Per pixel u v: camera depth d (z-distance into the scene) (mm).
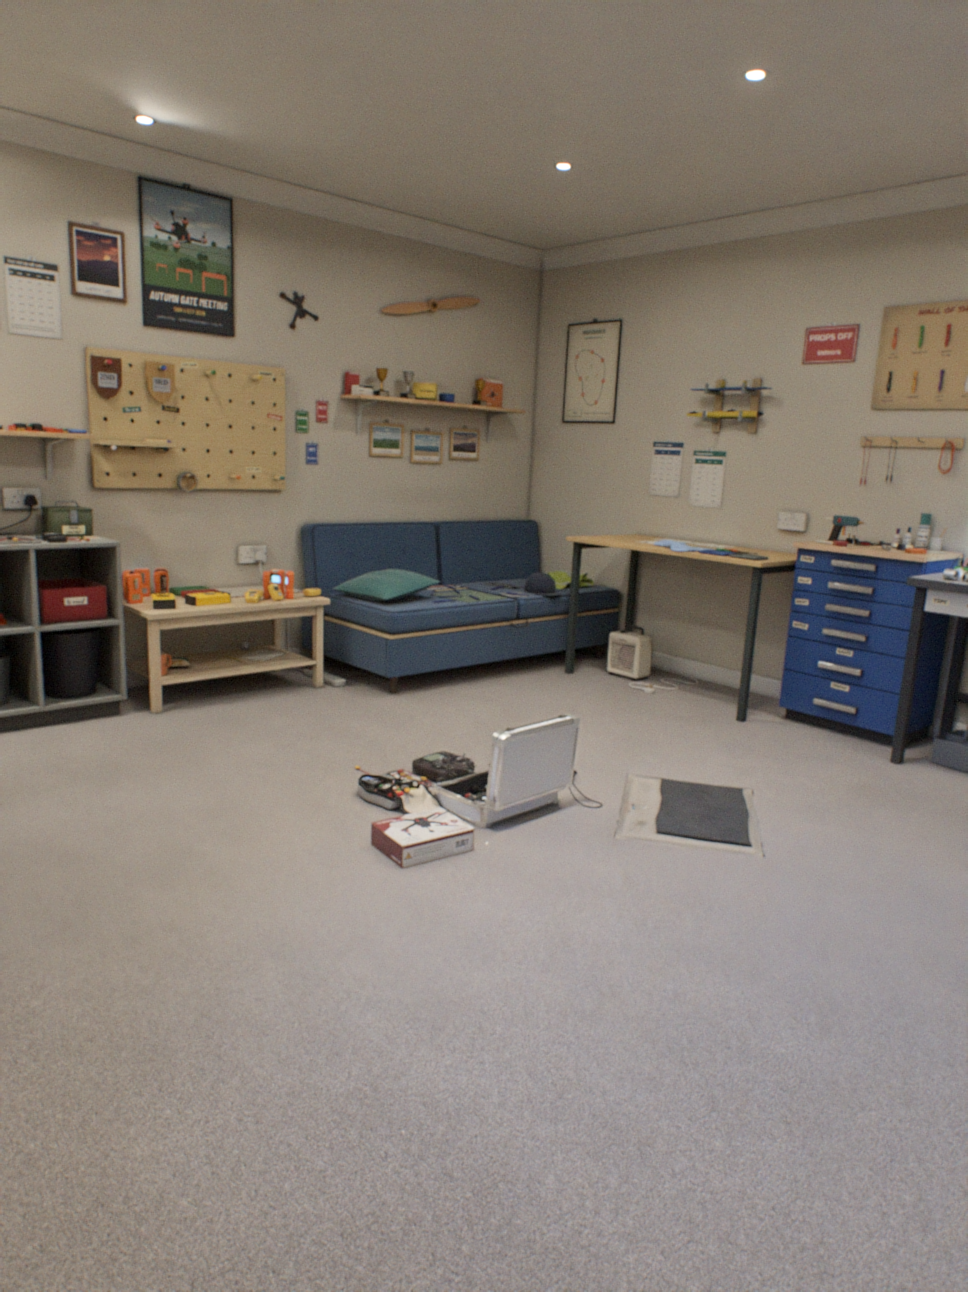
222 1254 1350
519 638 4934
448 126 3495
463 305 5273
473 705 4355
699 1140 1624
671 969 2167
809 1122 1682
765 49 2723
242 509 4604
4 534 3814
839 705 4087
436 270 5119
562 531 5765
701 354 4876
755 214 4478
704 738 4007
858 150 3541
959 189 3839
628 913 2426
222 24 2731
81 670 3823
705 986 2104
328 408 4824
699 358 4887
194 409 4300
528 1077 1767
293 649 4951
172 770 3311
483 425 5568
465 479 5554
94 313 3960
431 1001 1996
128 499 4212
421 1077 1752
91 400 3984
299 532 4850
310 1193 1468
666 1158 1578
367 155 3887
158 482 4251
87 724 3790
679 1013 1996
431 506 5417
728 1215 1464
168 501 4340
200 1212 1422
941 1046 1924
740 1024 1967
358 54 2893
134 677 4379
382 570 4795
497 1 2512
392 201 4590
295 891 2458
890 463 4202
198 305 4252
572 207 4541
